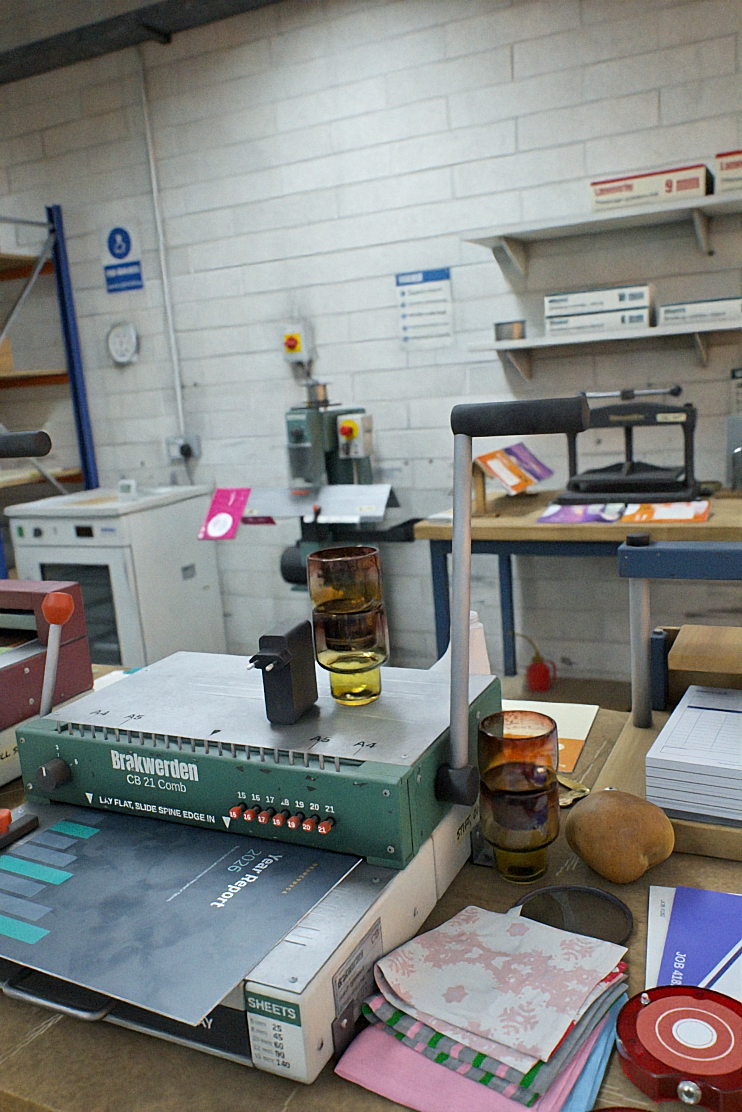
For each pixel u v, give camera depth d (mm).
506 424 750
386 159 3197
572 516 2505
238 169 3457
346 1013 634
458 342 3220
